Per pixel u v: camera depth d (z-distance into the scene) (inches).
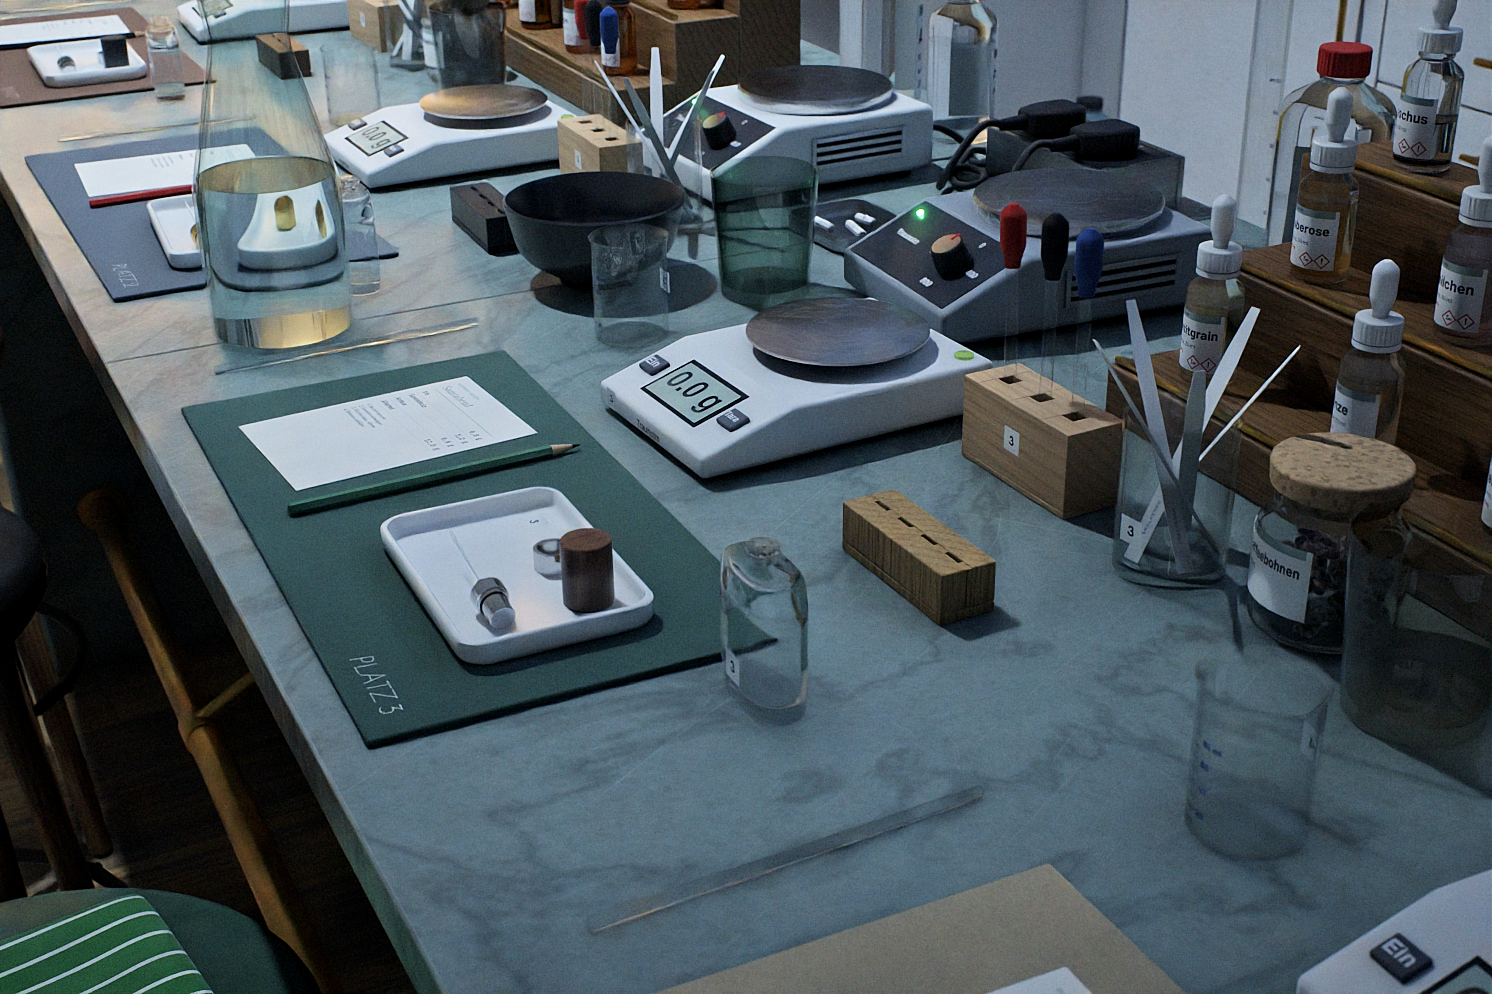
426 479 42.08
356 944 84.76
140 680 105.27
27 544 63.69
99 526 100.19
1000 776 32.07
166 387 47.92
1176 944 28.12
